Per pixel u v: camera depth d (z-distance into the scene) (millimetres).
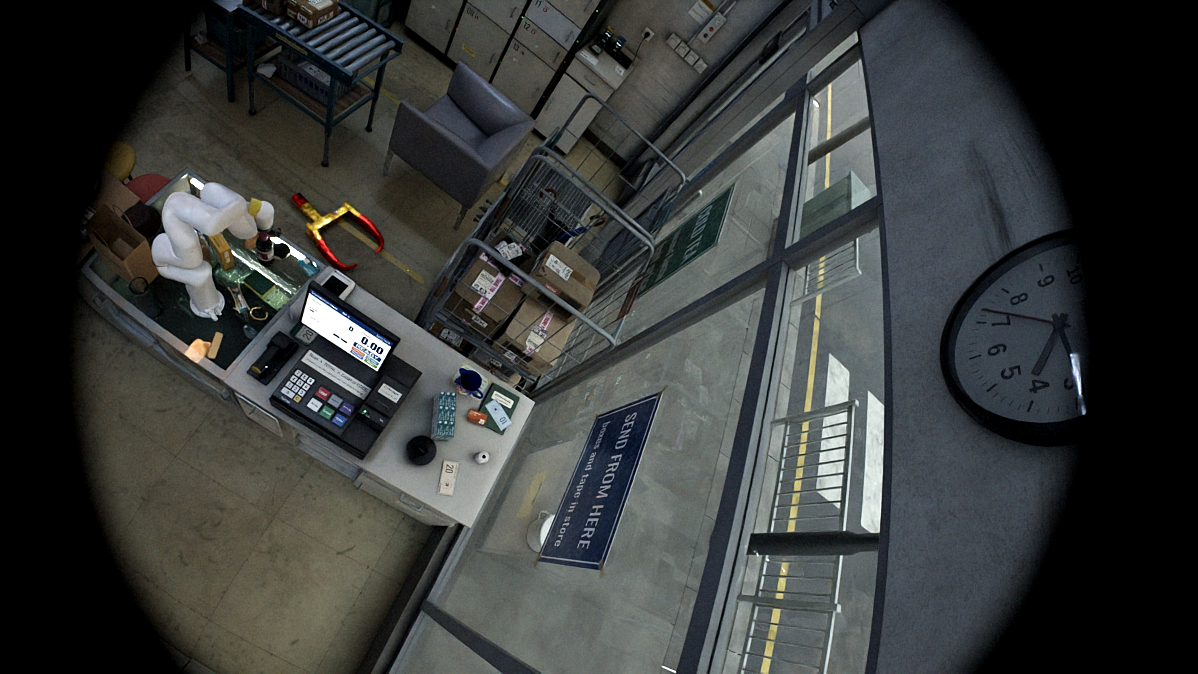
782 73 1961
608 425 1682
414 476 1812
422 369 1973
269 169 2760
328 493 2378
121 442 1920
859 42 1772
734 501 909
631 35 3533
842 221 1160
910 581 486
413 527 2545
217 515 2068
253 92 2651
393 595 2370
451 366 2046
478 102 3034
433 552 2298
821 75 1938
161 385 2106
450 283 2839
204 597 1912
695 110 3796
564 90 3627
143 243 1345
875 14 1620
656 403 1477
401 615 2107
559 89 3635
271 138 2827
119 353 2028
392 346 1510
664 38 3459
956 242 713
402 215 3159
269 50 2737
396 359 1826
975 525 458
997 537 428
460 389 1948
